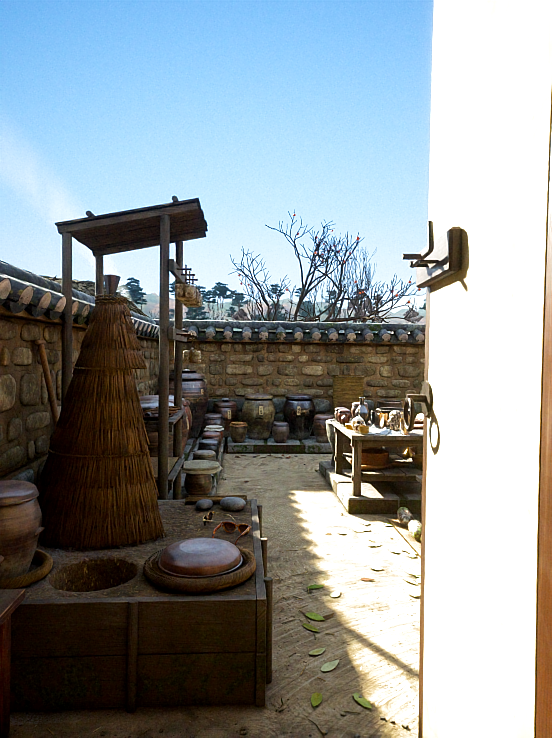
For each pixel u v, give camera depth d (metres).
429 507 0.878
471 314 0.688
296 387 7.521
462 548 0.712
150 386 6.617
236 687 1.884
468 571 0.688
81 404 2.484
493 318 0.614
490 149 0.634
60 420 2.544
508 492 0.567
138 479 2.456
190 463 4.189
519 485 0.541
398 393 7.593
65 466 2.423
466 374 0.704
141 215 3.163
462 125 0.739
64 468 2.419
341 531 3.738
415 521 3.638
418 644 2.300
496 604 0.597
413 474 4.216
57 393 3.314
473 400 0.676
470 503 0.683
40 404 3.052
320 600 2.690
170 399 4.778
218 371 7.440
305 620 2.488
